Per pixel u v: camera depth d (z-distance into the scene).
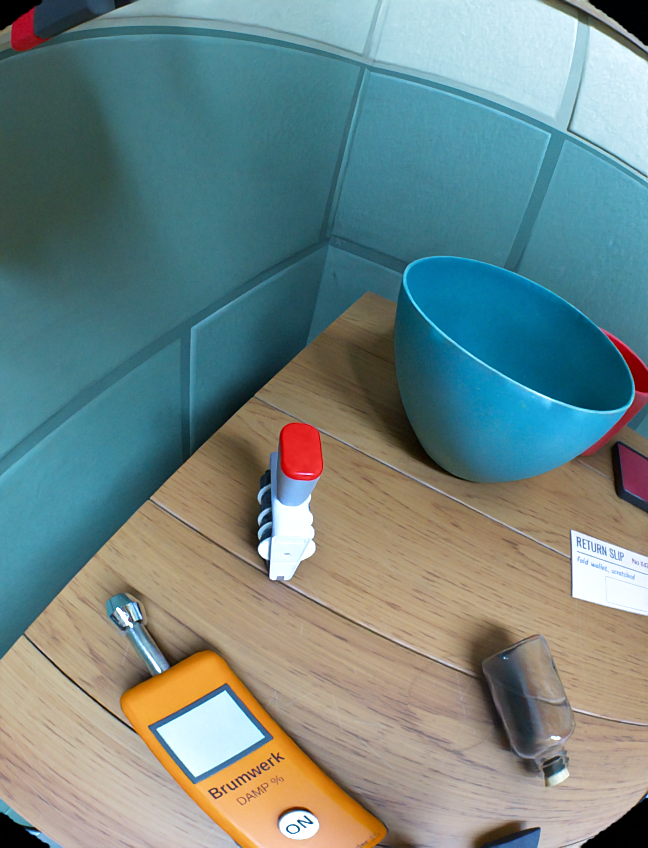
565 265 0.388
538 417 0.218
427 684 0.210
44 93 0.115
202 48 0.174
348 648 0.221
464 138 0.362
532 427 0.224
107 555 0.230
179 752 0.142
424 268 0.318
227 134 0.246
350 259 0.506
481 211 0.402
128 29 0.125
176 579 0.230
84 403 0.260
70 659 0.180
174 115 0.196
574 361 0.328
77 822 0.106
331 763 0.171
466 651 0.228
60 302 0.201
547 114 0.302
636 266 0.344
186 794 0.144
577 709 0.199
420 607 0.246
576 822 0.123
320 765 0.170
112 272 0.227
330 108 0.335
